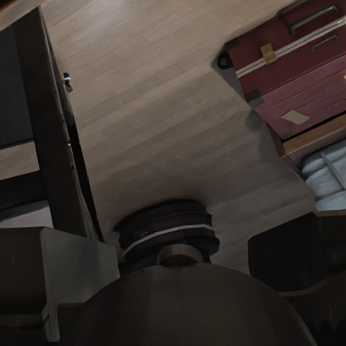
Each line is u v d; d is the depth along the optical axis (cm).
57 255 15.0
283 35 180.8
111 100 202.7
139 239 296.4
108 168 250.3
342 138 217.9
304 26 178.2
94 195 272.0
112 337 8.5
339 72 178.0
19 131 167.3
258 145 271.0
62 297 15.3
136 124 222.7
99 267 18.7
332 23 174.0
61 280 15.3
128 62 185.3
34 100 102.6
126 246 305.0
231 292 10.0
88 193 167.2
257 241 19.3
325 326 13.2
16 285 13.9
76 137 174.4
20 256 13.8
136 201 292.5
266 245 18.3
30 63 105.8
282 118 196.8
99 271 18.6
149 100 209.6
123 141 232.1
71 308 12.6
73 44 169.7
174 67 194.9
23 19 109.9
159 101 212.1
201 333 8.1
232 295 9.9
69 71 181.0
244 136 258.2
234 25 182.4
